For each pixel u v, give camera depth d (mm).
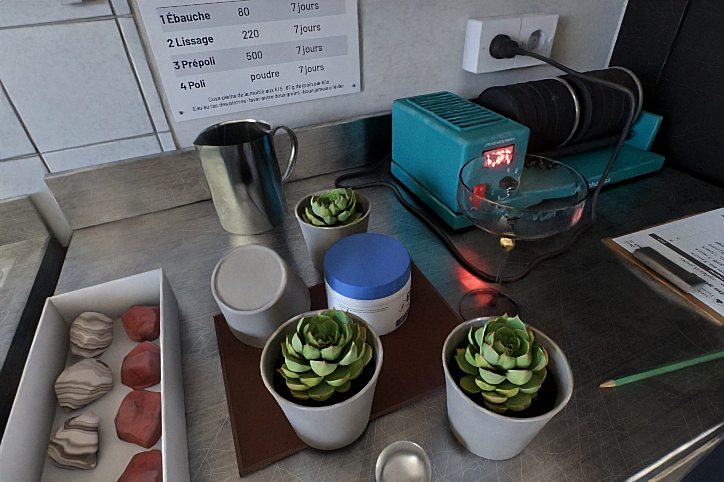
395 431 327
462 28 682
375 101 693
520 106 546
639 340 391
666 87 713
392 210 604
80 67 502
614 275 469
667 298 435
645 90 741
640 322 409
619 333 399
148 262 523
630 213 574
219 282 344
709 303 421
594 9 768
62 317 409
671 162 739
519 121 547
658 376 358
